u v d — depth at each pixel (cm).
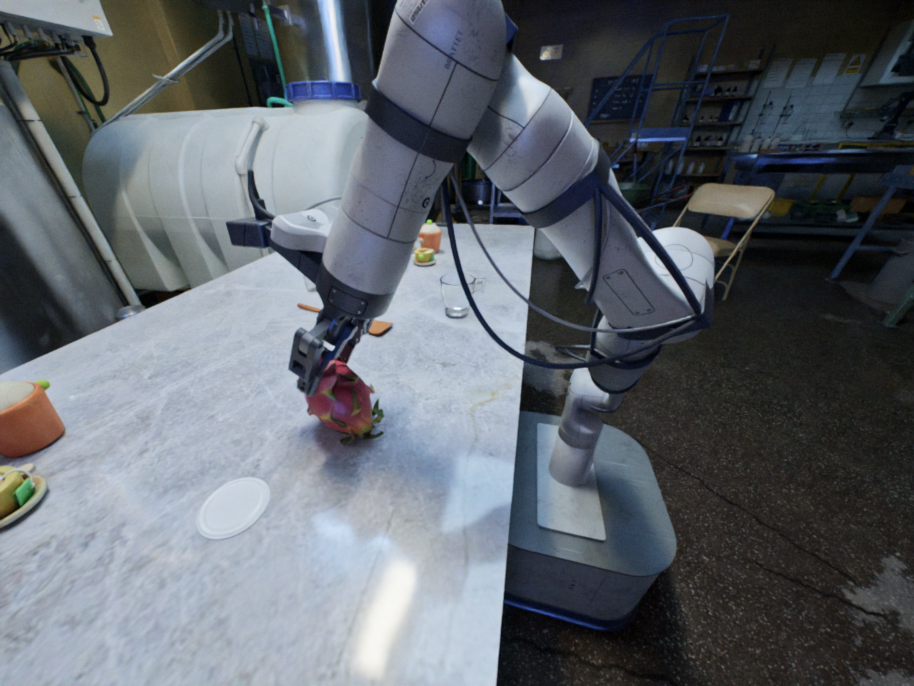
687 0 436.0
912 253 224.2
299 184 157.7
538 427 104.7
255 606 26.6
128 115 198.9
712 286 33.7
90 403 48.2
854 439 136.7
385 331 63.8
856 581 94.3
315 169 154.6
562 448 82.3
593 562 72.4
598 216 25.6
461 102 20.1
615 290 31.8
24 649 24.7
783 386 165.6
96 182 185.7
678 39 456.2
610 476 90.3
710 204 230.5
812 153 316.2
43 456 40.1
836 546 102.2
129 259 206.8
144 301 276.1
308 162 155.2
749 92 462.9
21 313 89.0
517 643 84.8
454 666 23.2
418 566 28.7
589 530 77.2
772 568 97.6
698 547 103.1
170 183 174.4
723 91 469.7
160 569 29.1
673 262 27.9
